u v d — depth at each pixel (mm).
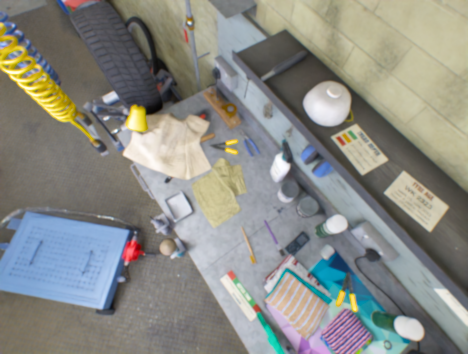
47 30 2782
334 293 983
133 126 1099
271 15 764
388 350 913
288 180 1174
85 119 877
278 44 714
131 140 1219
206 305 1744
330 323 924
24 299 1717
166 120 1214
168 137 1181
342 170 552
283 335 921
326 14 605
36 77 537
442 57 455
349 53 609
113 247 1707
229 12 770
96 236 1733
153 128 1190
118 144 1579
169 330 1675
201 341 1657
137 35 2484
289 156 950
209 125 1282
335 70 672
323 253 1005
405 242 508
